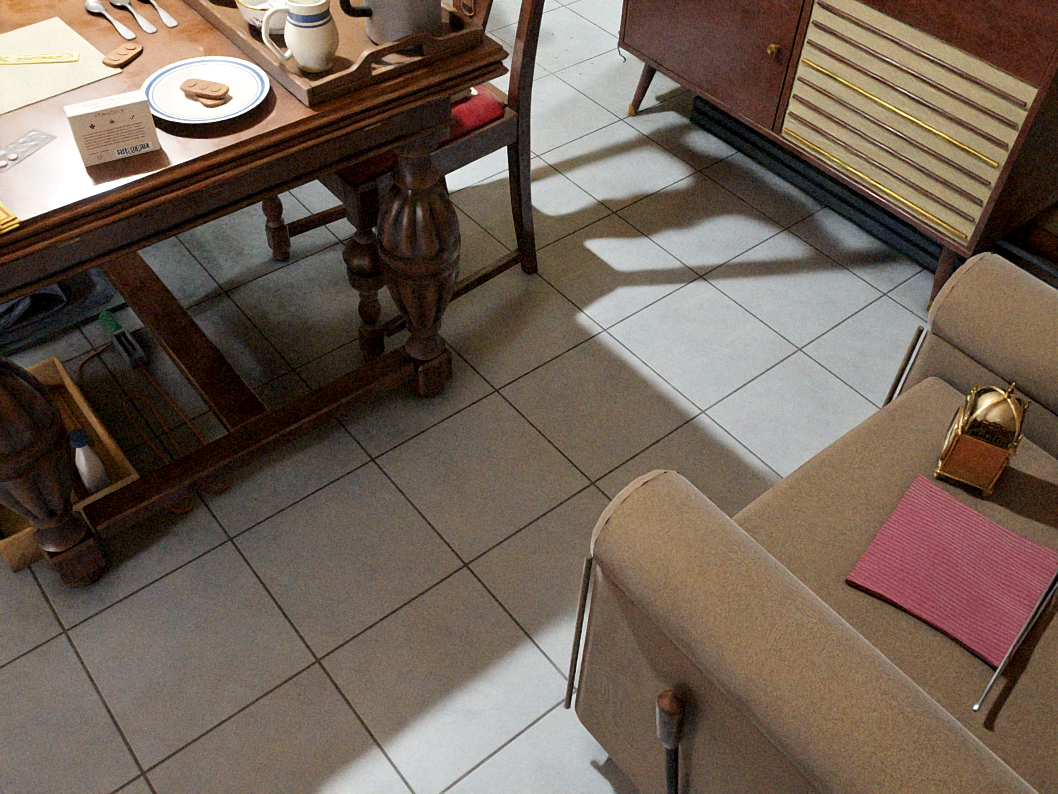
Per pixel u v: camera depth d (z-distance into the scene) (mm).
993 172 1977
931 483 1346
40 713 1565
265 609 1703
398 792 1503
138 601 1705
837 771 966
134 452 1923
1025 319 1376
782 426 2031
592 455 1960
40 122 1307
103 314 2135
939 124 2024
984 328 1409
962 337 1441
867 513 1318
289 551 1784
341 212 2337
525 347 2157
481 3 1938
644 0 2502
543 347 2159
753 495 1908
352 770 1523
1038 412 1405
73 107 1204
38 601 1698
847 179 2255
